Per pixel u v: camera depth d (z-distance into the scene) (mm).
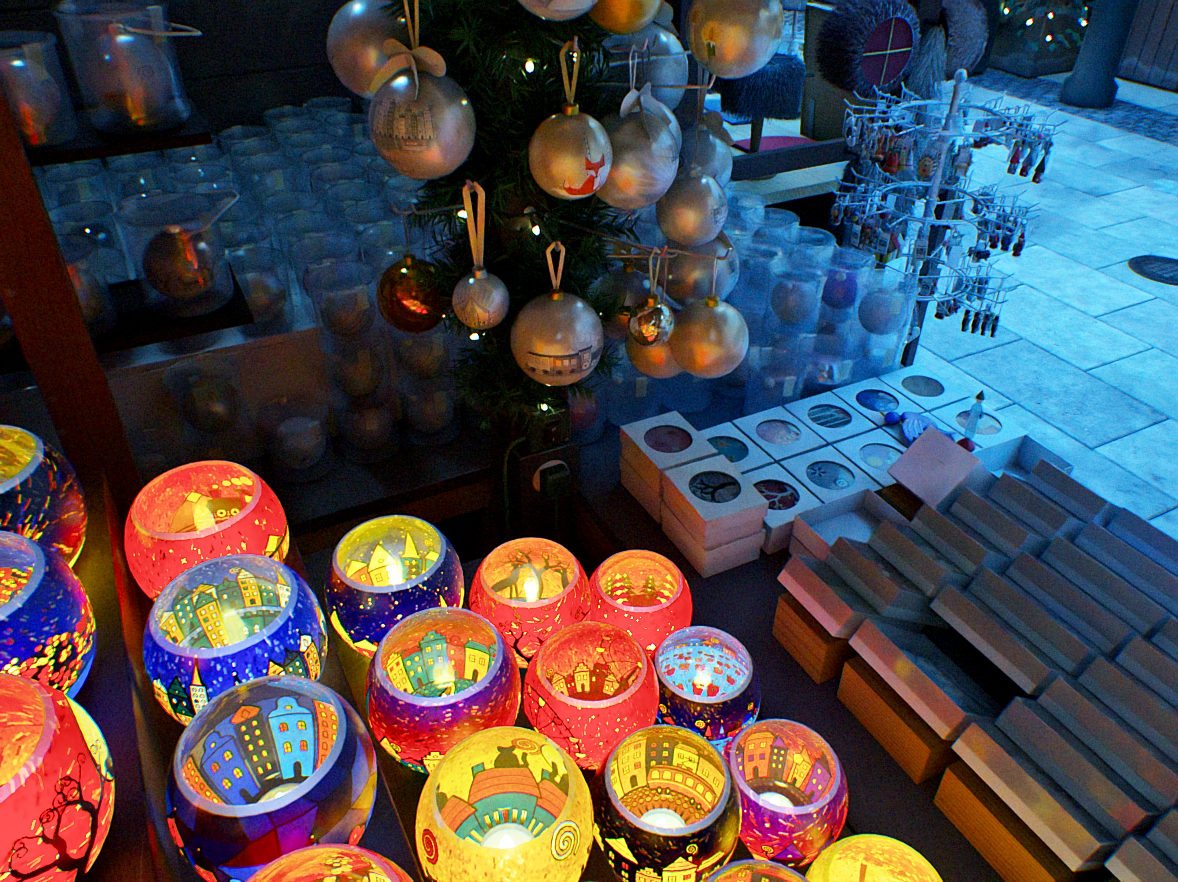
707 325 973
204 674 525
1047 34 6464
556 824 516
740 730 753
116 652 546
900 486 1116
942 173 2211
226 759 534
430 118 796
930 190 1623
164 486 671
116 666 537
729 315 981
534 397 1063
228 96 1711
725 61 901
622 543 1112
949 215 1734
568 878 527
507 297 920
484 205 868
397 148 809
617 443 1285
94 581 595
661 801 705
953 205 1720
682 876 603
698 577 1065
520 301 984
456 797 600
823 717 903
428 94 795
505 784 614
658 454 1112
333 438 1290
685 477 1075
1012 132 1563
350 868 460
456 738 595
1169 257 4016
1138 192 4690
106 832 422
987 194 1694
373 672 612
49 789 381
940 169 1595
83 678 501
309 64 1747
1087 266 3939
